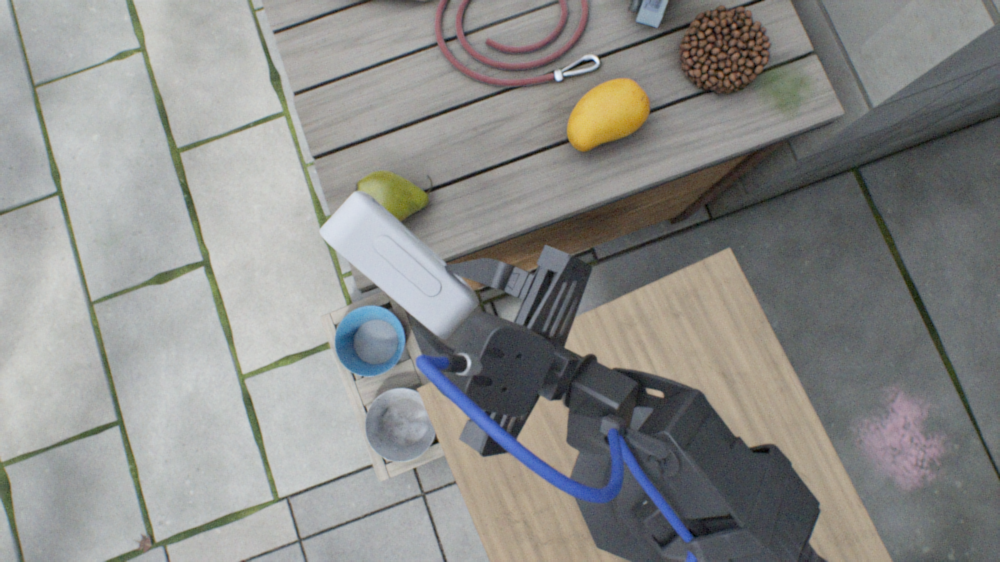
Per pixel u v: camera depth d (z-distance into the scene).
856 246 1.346
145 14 1.469
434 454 1.155
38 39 1.465
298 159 1.406
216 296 1.361
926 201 1.357
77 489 1.309
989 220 1.347
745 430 0.739
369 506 1.289
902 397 1.296
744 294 0.763
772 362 0.750
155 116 1.429
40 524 1.300
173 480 1.307
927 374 1.302
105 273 1.376
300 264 1.370
